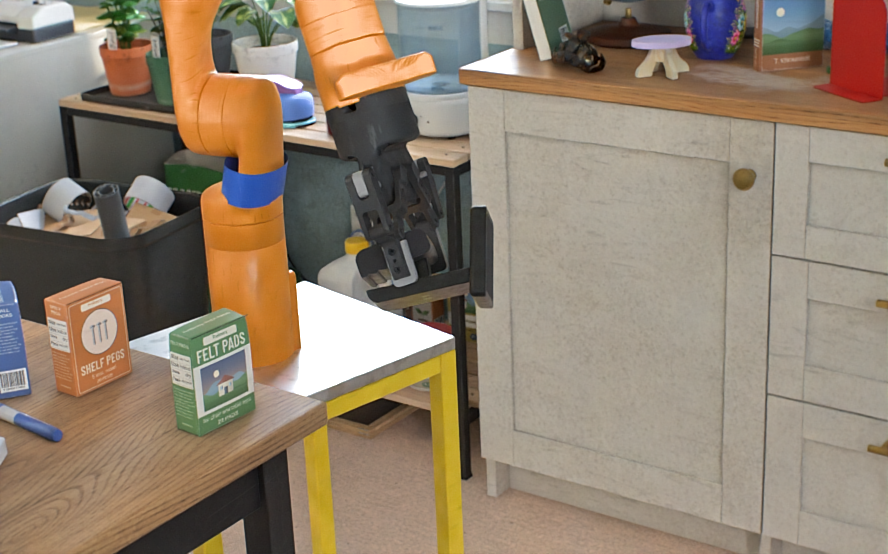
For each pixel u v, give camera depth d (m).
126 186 3.085
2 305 1.499
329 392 1.738
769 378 2.427
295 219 3.534
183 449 1.410
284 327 1.803
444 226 3.290
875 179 2.233
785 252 2.343
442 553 1.954
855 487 2.409
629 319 2.554
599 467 2.676
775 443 2.458
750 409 2.465
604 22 2.863
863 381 2.335
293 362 1.806
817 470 2.438
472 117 2.599
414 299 1.386
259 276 1.761
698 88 2.370
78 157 3.306
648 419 2.595
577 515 2.785
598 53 2.624
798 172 2.290
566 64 2.558
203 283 2.988
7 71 3.222
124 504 1.318
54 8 3.319
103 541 1.276
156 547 1.387
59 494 1.340
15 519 1.302
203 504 1.429
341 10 1.354
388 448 3.065
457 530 1.941
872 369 2.329
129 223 2.928
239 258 1.750
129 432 1.448
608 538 2.706
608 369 2.610
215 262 1.764
